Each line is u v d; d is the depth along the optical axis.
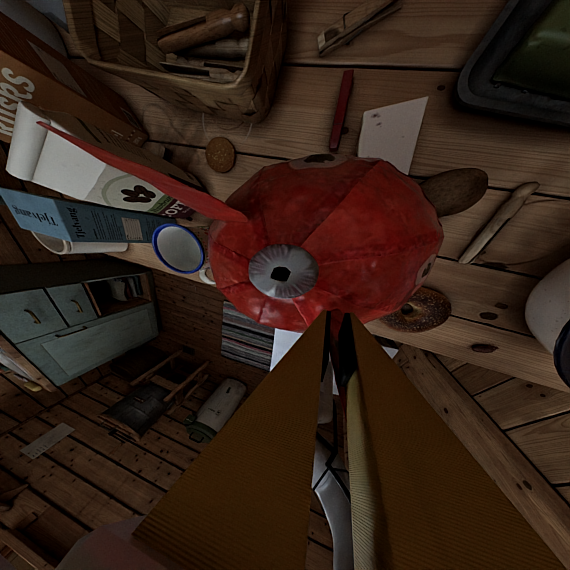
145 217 0.256
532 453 0.401
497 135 0.156
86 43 0.155
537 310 0.173
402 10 0.139
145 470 1.310
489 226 0.180
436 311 0.225
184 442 1.517
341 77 0.166
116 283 1.216
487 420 0.500
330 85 0.171
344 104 0.167
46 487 1.143
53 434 1.391
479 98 0.139
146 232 0.266
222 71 0.168
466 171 0.145
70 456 1.297
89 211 0.198
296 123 0.193
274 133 0.203
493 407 0.505
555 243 0.180
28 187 0.937
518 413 0.452
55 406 1.570
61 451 1.312
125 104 0.230
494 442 0.471
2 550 0.924
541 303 0.169
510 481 0.414
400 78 0.156
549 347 0.170
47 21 0.208
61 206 0.178
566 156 0.151
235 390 1.728
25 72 0.151
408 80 0.156
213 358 1.823
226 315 1.404
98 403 1.663
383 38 0.149
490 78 0.141
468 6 0.130
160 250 0.235
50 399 1.527
